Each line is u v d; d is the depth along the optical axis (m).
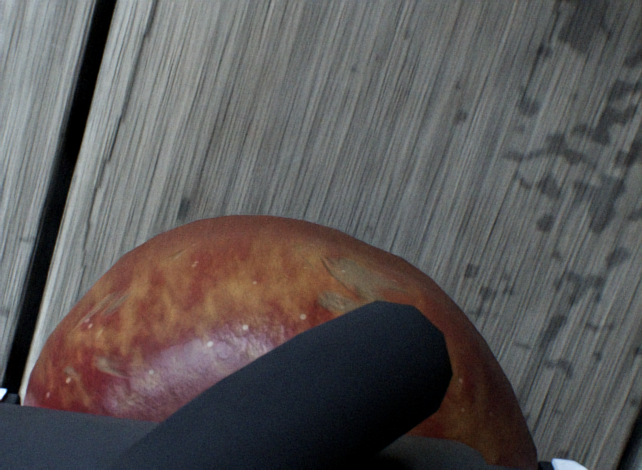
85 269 0.174
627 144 0.164
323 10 0.162
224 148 0.168
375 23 0.162
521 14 0.160
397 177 0.168
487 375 0.123
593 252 0.169
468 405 0.115
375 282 0.121
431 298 0.124
